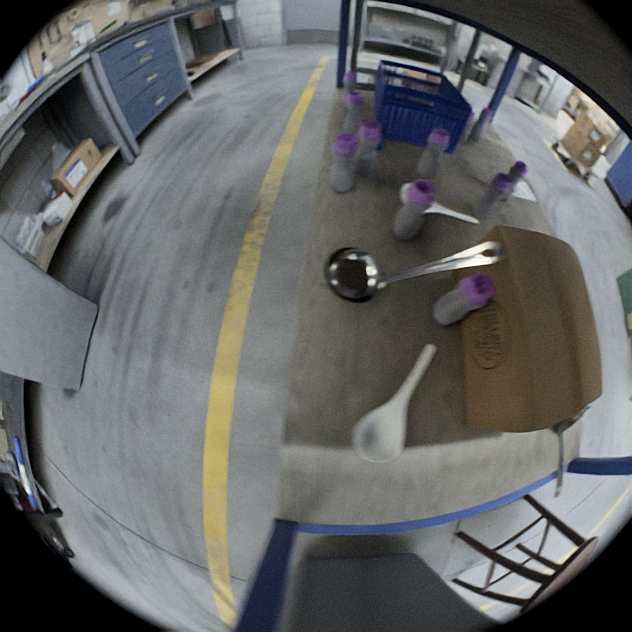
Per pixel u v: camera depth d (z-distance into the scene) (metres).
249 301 0.705
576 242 0.894
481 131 0.771
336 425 0.394
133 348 0.618
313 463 0.361
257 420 0.566
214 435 0.536
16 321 0.245
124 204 0.885
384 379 0.431
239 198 0.876
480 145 0.802
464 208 0.622
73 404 0.485
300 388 0.421
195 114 1.240
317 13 1.763
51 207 0.570
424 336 0.467
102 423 0.486
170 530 0.354
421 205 0.433
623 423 0.403
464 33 1.620
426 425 0.391
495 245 0.345
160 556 0.270
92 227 0.832
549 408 0.218
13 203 0.416
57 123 0.564
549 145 1.443
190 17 1.162
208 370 0.614
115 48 0.435
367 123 0.521
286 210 0.852
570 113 3.286
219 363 0.624
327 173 0.651
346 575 0.270
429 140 0.553
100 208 0.886
